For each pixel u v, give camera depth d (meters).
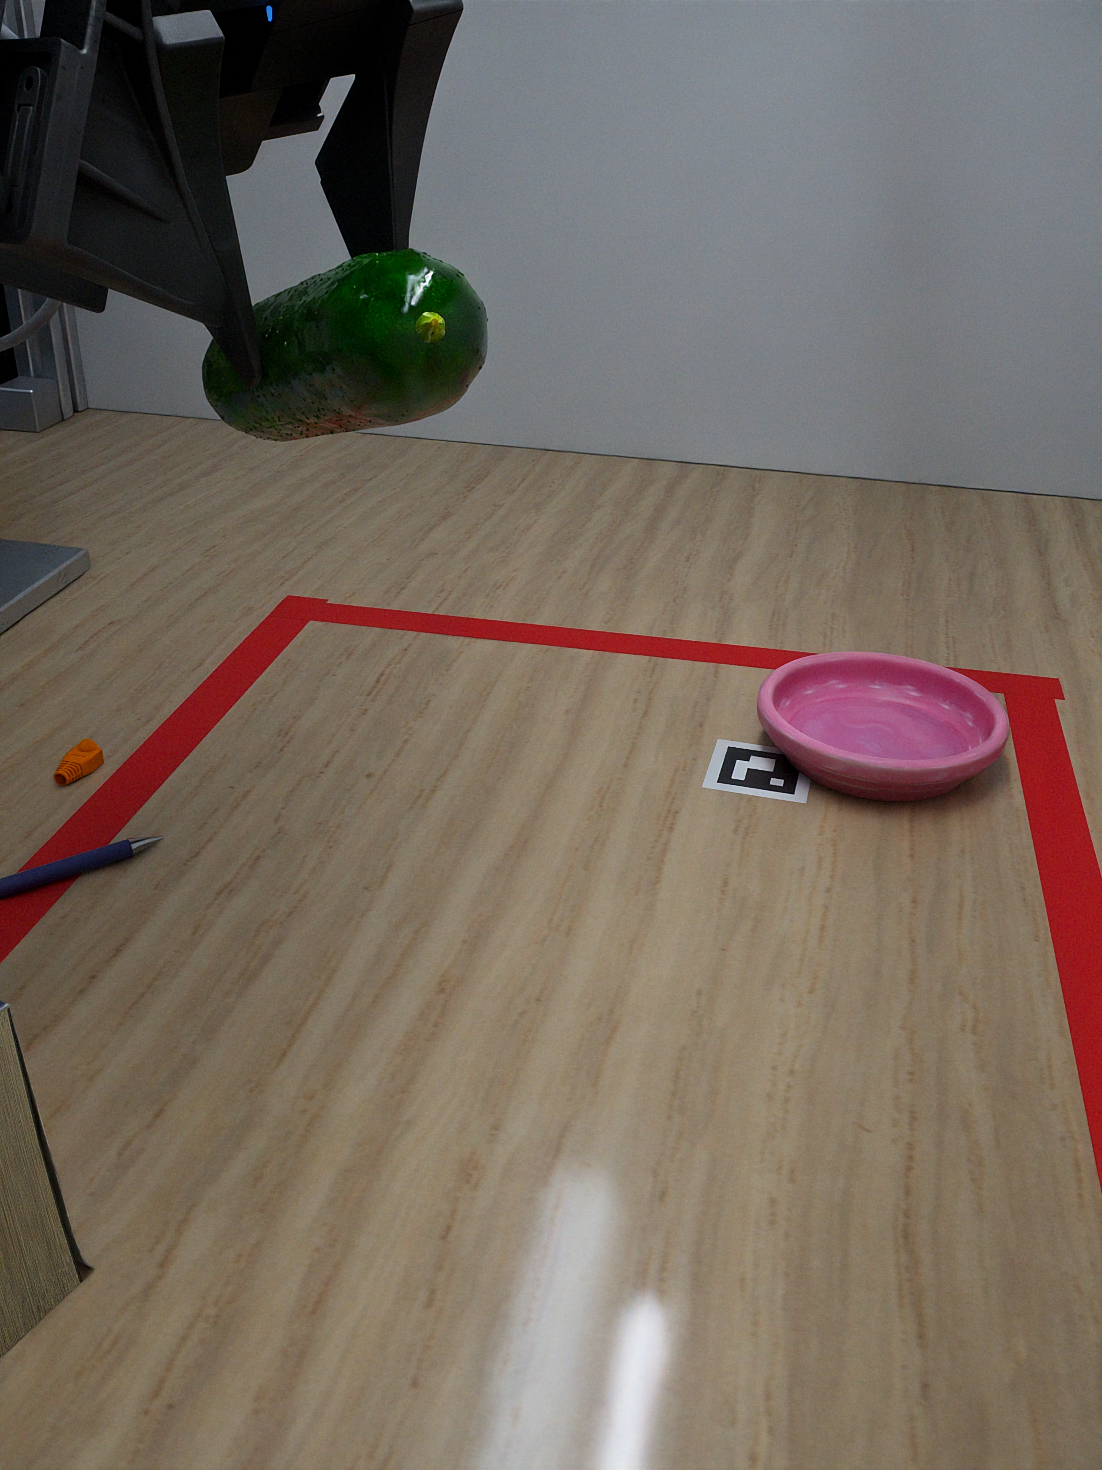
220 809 0.639
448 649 0.797
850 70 0.960
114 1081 0.482
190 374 1.175
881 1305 0.408
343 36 0.449
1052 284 0.997
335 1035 0.505
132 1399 0.375
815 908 0.583
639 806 0.651
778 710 0.707
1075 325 1.006
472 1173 0.449
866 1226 0.434
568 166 1.030
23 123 0.339
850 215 1.004
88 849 0.607
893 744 0.693
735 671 0.781
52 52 0.333
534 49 0.997
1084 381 1.023
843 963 0.550
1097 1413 0.379
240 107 0.461
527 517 0.995
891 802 0.660
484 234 1.067
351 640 0.804
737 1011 0.523
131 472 1.061
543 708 0.736
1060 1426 0.375
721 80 0.980
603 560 0.926
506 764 0.682
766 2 0.951
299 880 0.591
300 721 0.716
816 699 0.730
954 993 0.536
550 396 1.116
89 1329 0.394
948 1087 0.490
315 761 0.680
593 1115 0.473
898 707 0.729
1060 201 0.970
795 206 1.009
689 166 1.012
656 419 1.107
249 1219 0.430
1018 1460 0.366
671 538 0.965
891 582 0.904
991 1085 0.491
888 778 0.636
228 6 0.417
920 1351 0.394
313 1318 0.399
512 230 1.061
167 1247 0.420
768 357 1.065
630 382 1.097
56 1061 0.490
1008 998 0.534
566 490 1.050
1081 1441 0.371
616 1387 0.382
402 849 0.614
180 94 0.408
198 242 0.402
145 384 1.189
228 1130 0.463
